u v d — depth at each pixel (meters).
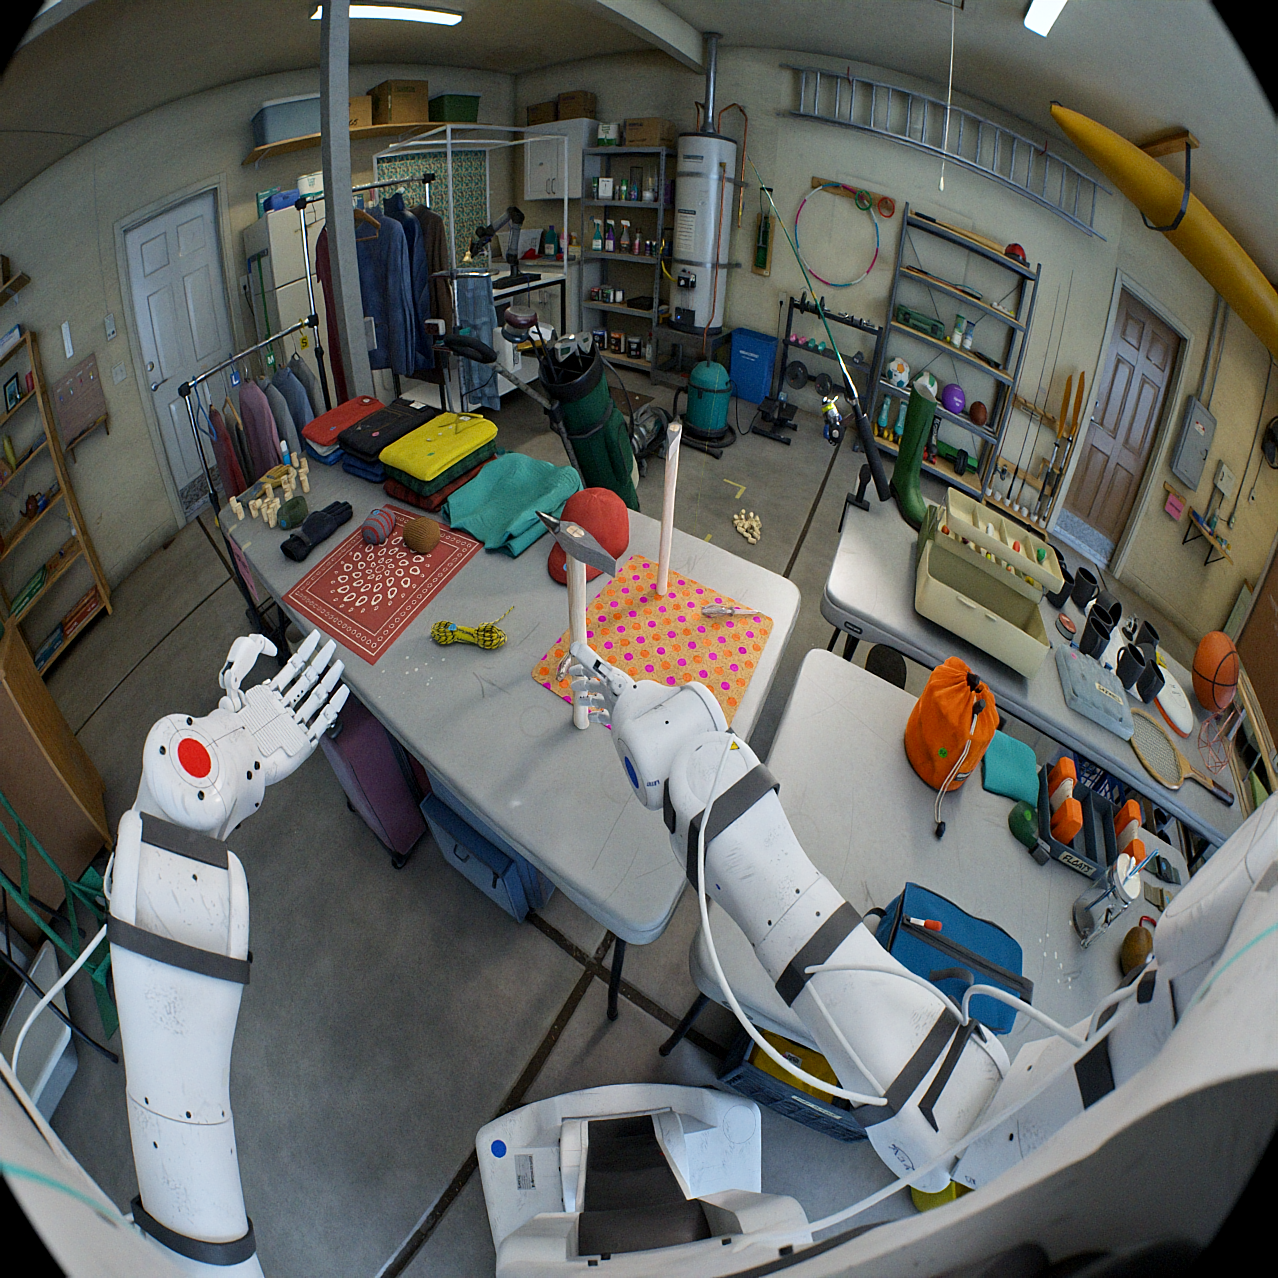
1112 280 1.873
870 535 1.237
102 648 1.723
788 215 3.341
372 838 1.362
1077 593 1.093
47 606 1.516
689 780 0.387
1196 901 0.064
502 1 1.950
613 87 3.415
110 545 2.013
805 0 1.662
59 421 1.343
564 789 0.706
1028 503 3.186
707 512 2.748
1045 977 0.454
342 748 1.014
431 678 0.834
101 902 0.824
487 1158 0.586
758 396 4.041
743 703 0.830
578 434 1.753
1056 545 2.993
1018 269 2.186
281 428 1.571
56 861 0.727
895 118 2.419
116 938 0.118
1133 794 1.308
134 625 1.884
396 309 1.859
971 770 0.654
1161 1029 0.060
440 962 1.141
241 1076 0.762
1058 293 2.275
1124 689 0.857
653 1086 0.740
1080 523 2.973
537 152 3.855
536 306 4.510
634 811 0.688
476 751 0.740
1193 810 0.558
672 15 2.226
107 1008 0.647
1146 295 1.674
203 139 1.580
